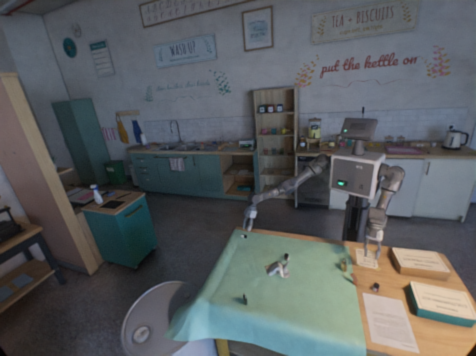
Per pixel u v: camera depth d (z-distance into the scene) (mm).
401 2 2502
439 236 2522
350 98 3078
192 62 3639
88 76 4533
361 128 1317
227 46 3372
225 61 3470
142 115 4437
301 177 1641
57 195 2129
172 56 3717
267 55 3230
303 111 3362
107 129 4787
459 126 2767
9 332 1901
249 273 1266
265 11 3011
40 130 4488
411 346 845
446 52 2547
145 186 4400
